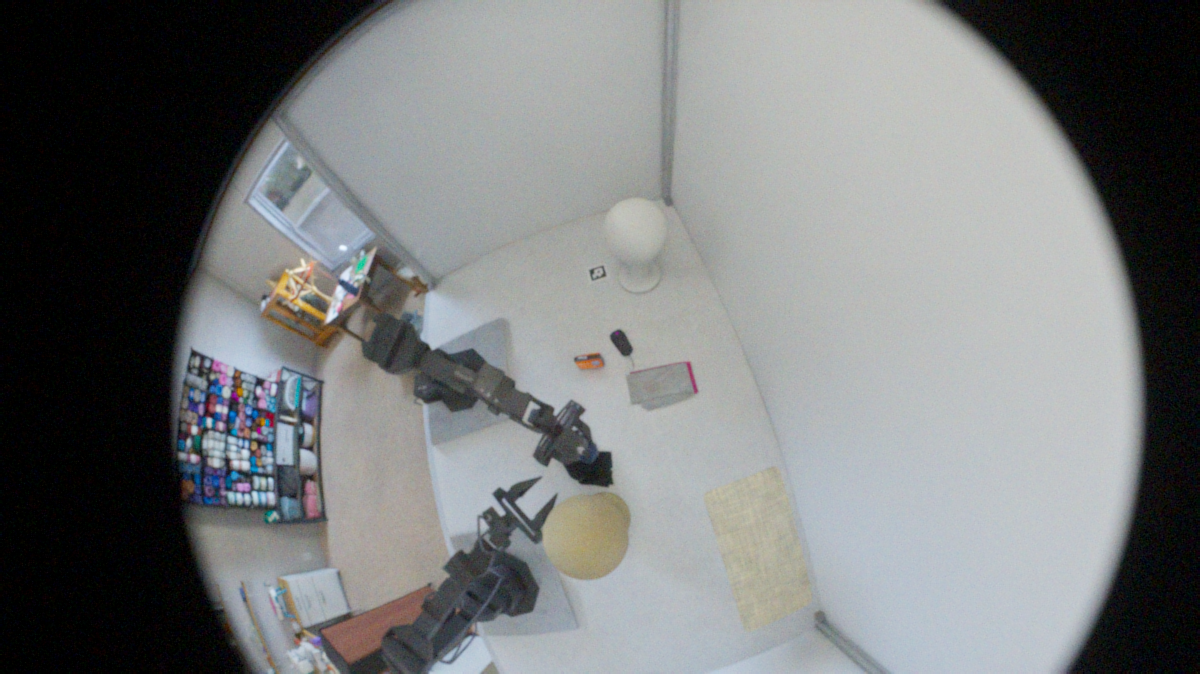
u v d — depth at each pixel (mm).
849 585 485
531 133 523
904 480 311
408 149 361
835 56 117
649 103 533
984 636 112
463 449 741
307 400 1419
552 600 639
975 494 182
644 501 719
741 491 722
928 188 144
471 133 434
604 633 635
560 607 635
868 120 155
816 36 109
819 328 438
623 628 640
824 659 476
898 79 81
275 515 725
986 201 87
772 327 601
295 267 908
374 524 1426
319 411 1612
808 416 560
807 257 397
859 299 322
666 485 728
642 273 792
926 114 87
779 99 249
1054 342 66
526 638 621
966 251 137
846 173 237
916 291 222
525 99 409
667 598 661
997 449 150
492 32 175
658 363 797
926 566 260
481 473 728
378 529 1418
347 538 1369
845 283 338
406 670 202
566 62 341
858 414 397
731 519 706
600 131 595
